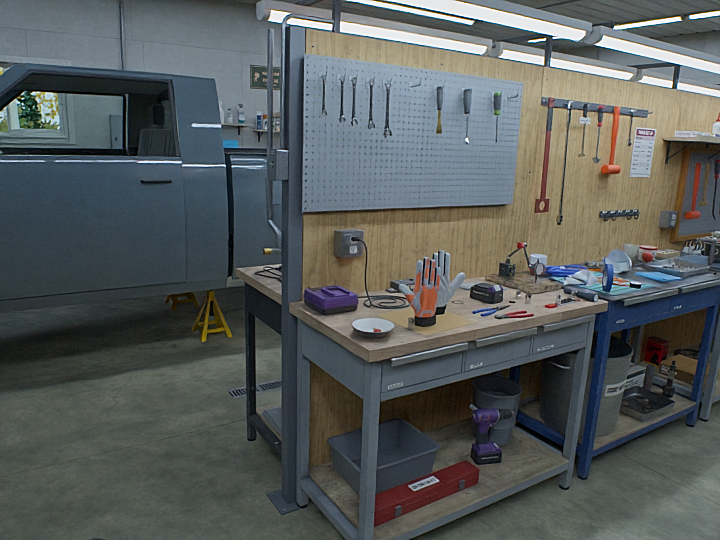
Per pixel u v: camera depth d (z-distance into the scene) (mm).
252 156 3703
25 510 2219
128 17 6277
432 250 2474
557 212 2882
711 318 2971
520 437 2650
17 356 3754
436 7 1887
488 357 2019
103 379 3465
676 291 2611
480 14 1981
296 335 2188
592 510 2368
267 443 2817
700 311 4000
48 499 2296
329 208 2120
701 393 3223
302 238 2116
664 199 3415
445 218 2475
